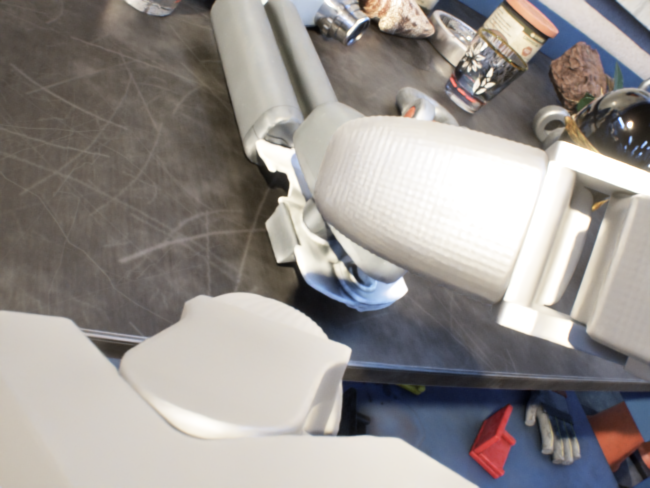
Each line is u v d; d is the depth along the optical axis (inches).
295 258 8.94
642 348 2.72
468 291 3.44
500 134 19.29
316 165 8.70
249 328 1.98
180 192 9.17
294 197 9.43
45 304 6.64
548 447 44.60
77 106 9.12
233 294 2.63
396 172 3.44
